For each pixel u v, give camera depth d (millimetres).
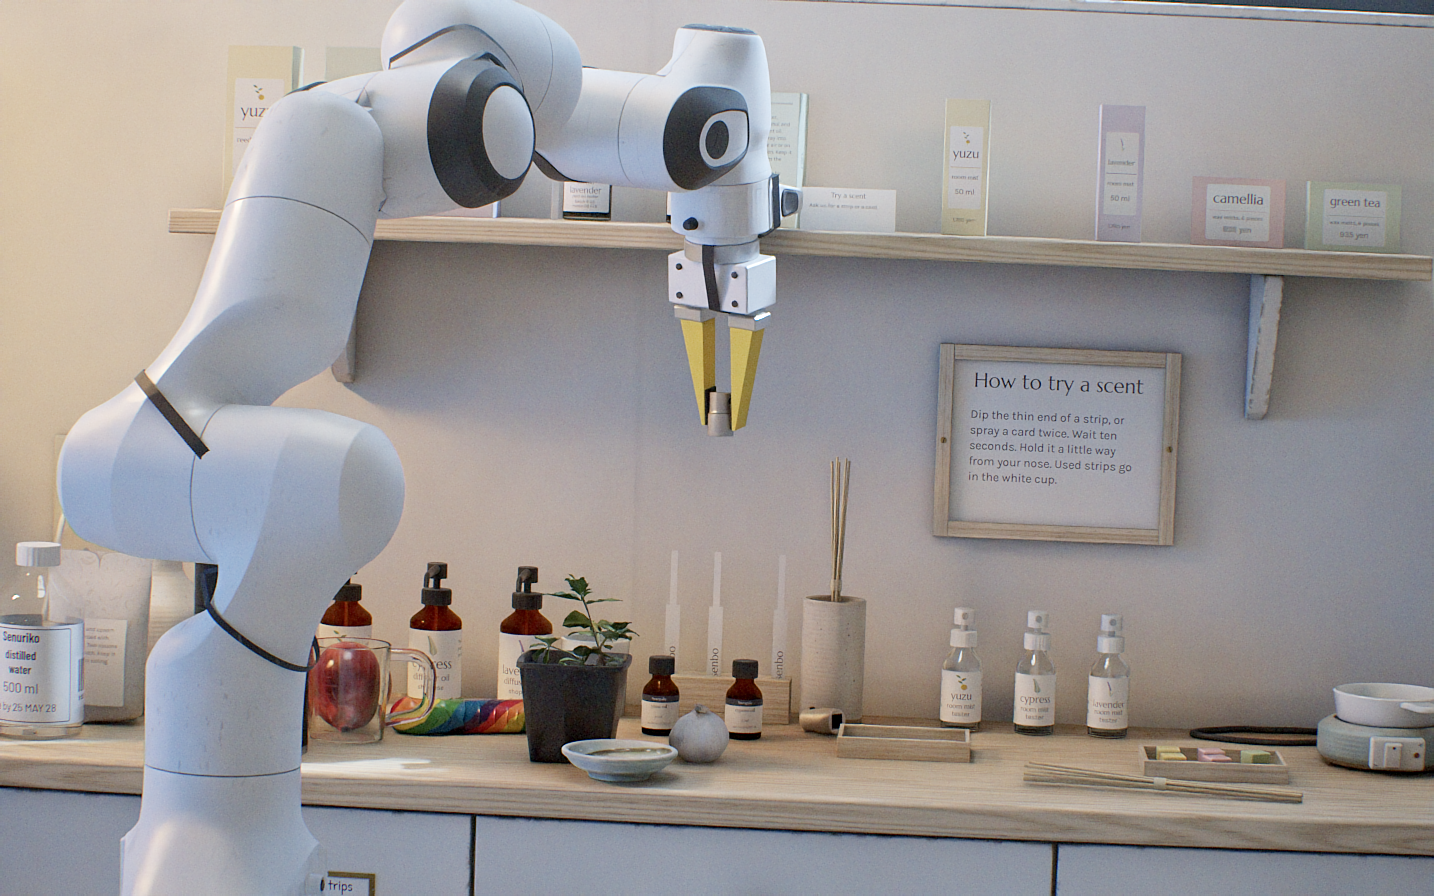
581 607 3212
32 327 3228
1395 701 2945
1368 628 3166
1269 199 3054
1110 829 2735
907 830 2746
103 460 2304
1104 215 3043
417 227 3028
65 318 3225
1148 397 3158
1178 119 3144
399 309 3204
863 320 3176
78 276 3222
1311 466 3159
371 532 2274
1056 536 3166
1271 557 3167
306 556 2268
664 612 3208
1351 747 2951
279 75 3077
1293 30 3131
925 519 3186
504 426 3205
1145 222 3153
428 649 3121
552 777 2794
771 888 2771
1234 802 2785
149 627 3022
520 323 3197
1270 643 3173
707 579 3203
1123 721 3101
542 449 3204
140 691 2962
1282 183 3051
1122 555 3176
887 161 3164
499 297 3197
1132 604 3178
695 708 2894
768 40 3164
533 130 2497
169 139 3207
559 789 2762
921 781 2840
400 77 2479
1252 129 3140
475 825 2803
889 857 2763
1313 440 3157
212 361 2326
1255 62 3136
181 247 3213
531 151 2489
